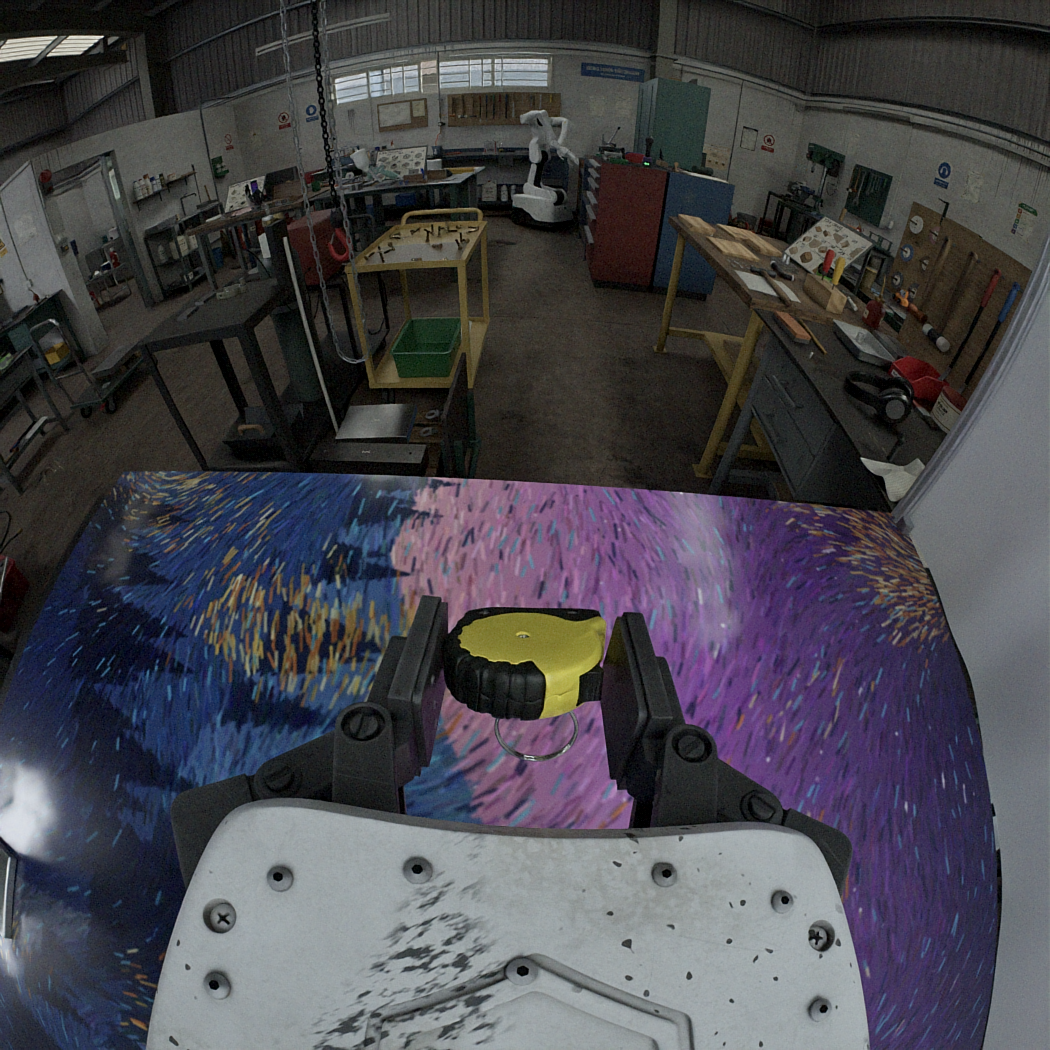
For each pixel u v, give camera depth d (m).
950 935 0.160
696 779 0.076
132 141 2.311
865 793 0.288
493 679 0.101
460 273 1.489
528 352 2.410
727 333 2.728
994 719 0.281
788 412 1.075
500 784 0.322
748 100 3.459
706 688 0.372
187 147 3.155
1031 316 0.222
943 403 0.778
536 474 1.784
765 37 2.691
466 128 4.263
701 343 2.589
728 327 2.798
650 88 2.434
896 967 0.162
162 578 0.433
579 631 0.122
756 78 3.199
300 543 0.471
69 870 0.198
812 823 0.070
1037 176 0.819
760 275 1.318
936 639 0.382
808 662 0.381
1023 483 0.281
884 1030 0.116
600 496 0.519
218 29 2.476
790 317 1.058
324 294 1.139
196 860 0.053
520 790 0.319
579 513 0.502
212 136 3.471
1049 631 0.229
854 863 0.247
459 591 0.437
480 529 0.487
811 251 1.461
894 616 0.407
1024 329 0.238
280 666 0.378
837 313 1.166
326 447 1.577
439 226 1.716
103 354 2.971
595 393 2.157
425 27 3.120
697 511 0.507
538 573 0.452
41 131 2.191
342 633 0.404
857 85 2.293
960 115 1.230
